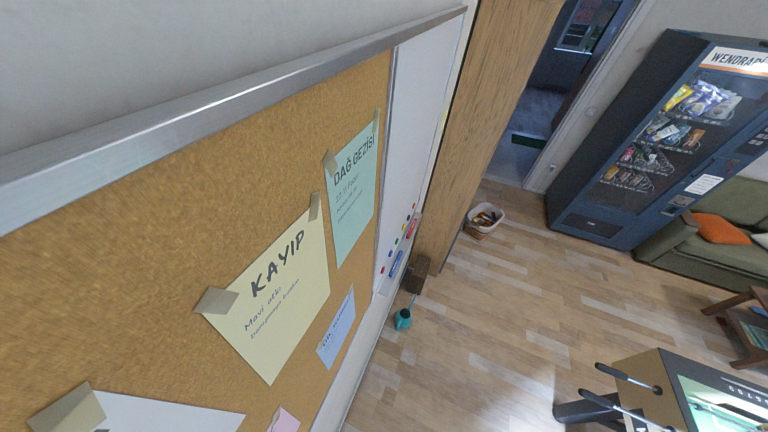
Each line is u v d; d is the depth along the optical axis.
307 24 0.188
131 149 0.098
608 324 2.080
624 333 2.034
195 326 0.166
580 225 2.630
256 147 0.164
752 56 1.481
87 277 0.103
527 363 1.825
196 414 0.195
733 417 1.068
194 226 0.141
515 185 3.428
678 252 2.298
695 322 2.144
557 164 3.003
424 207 1.785
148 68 0.110
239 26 0.141
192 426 0.196
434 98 0.715
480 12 0.983
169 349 0.153
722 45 1.499
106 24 0.094
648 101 1.882
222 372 0.211
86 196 0.095
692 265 2.340
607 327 2.061
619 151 2.056
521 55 1.019
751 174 2.366
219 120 0.128
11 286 0.084
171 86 0.120
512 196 3.246
